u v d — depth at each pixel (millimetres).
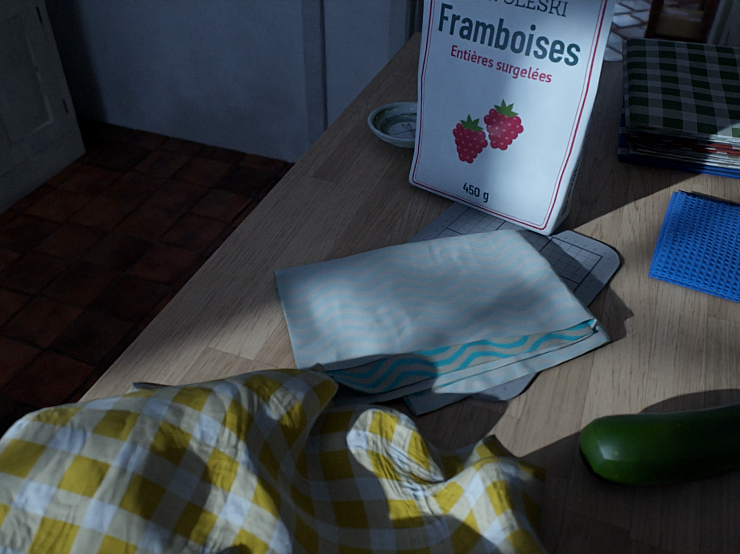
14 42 2192
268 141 2548
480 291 618
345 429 487
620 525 459
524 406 534
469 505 433
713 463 459
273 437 455
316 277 632
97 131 2729
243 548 405
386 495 461
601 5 572
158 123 2689
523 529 400
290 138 2505
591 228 711
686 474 460
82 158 2572
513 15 617
